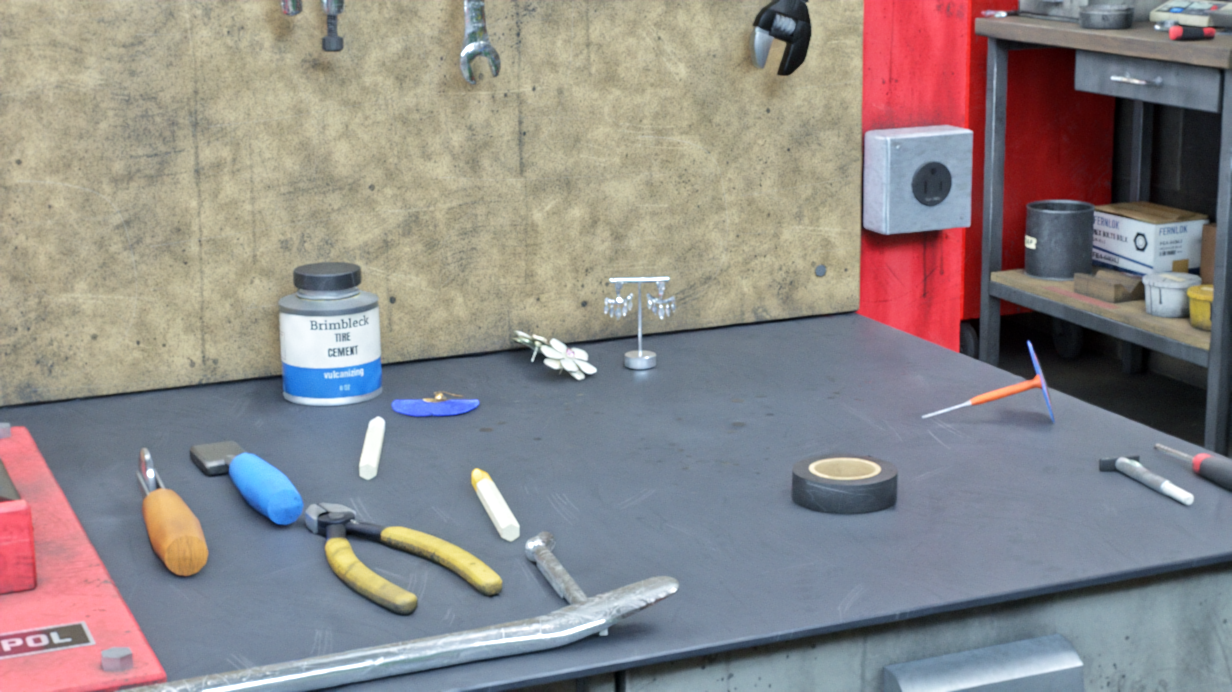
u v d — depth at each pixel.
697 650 1.042
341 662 0.994
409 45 1.569
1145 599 1.193
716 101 1.682
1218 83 4.093
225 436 1.431
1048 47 4.871
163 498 1.198
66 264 1.502
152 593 1.127
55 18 1.462
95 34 1.476
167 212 1.523
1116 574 1.139
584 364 1.575
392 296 1.606
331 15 1.495
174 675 1.014
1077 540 1.192
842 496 1.241
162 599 1.118
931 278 2.577
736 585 1.127
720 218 1.706
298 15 1.531
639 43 1.644
